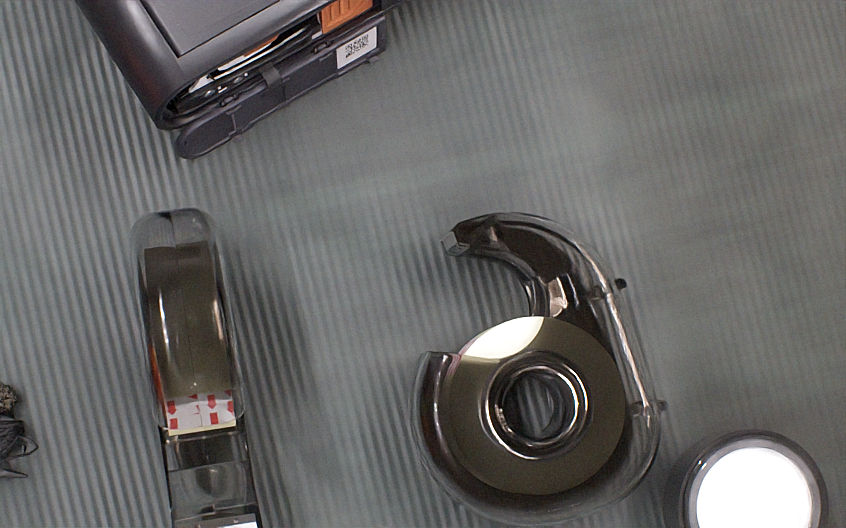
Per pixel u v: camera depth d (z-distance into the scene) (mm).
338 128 514
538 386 513
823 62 537
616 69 528
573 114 524
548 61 525
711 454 499
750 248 527
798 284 528
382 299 510
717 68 532
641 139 526
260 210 508
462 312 513
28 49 505
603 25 529
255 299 505
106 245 501
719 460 501
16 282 497
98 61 507
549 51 525
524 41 525
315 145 513
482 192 518
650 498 514
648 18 531
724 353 522
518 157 520
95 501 493
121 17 466
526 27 525
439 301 512
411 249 513
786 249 528
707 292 523
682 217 525
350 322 508
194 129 485
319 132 513
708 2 534
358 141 515
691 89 530
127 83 507
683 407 519
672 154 527
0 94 502
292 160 511
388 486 504
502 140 520
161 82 460
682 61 531
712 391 520
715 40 533
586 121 524
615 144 525
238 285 505
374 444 505
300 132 513
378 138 515
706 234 525
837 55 538
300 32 487
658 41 530
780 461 503
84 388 496
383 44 512
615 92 527
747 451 502
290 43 486
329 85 515
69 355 496
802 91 535
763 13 536
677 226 525
